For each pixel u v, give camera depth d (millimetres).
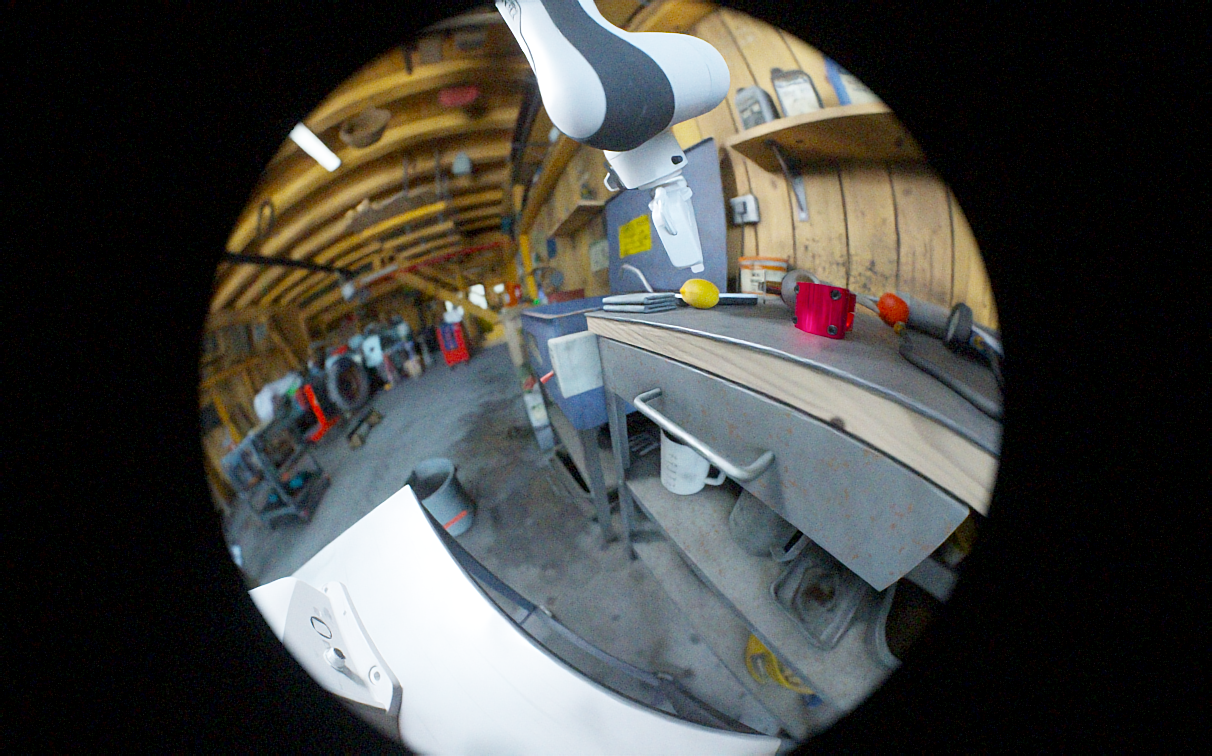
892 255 170
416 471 917
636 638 455
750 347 131
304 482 790
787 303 251
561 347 393
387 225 1534
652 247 813
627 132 86
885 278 210
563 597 616
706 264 615
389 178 1416
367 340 3261
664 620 498
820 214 291
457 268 4943
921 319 122
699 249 208
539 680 65
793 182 299
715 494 429
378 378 5381
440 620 92
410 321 6999
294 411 1453
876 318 243
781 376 117
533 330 724
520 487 1158
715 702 195
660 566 567
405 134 857
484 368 3542
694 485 431
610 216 1002
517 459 1382
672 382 228
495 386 2662
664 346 222
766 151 251
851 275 291
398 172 1444
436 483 987
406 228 1958
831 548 86
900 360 73
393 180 1490
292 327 2399
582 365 423
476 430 1764
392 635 64
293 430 1687
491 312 5953
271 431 975
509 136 1836
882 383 58
